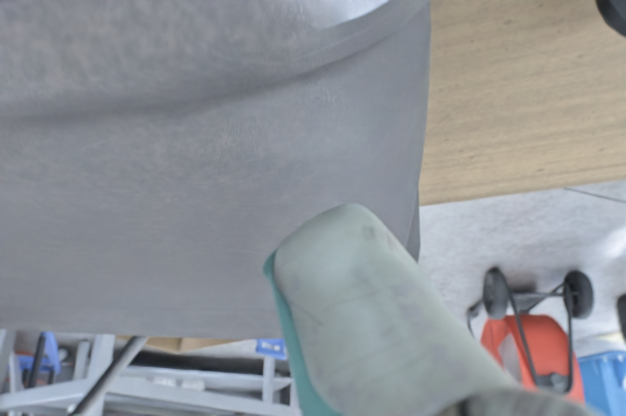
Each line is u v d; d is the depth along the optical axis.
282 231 0.105
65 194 0.089
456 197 0.301
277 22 0.058
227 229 0.102
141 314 0.150
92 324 0.152
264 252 0.113
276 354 2.078
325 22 0.059
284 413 1.651
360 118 0.082
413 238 0.169
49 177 0.084
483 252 2.136
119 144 0.079
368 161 0.092
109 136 0.078
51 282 0.128
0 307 0.147
